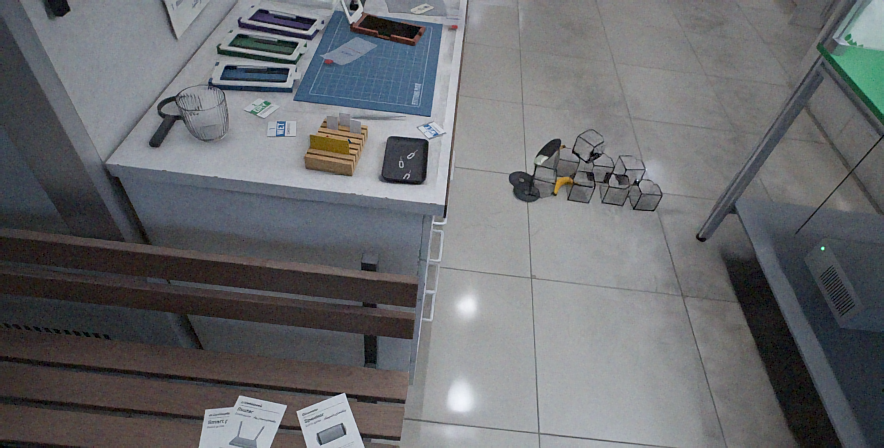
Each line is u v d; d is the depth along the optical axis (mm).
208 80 1125
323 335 1322
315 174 961
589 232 2185
